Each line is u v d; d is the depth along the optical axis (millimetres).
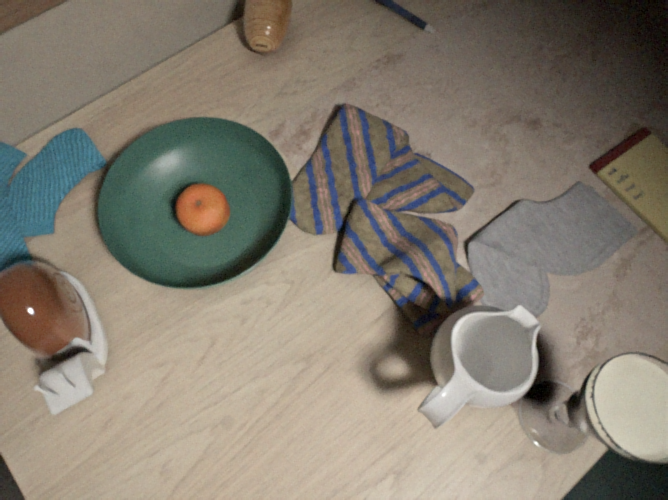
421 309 551
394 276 560
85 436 514
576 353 553
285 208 581
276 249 596
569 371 545
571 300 576
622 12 747
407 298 555
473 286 562
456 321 458
